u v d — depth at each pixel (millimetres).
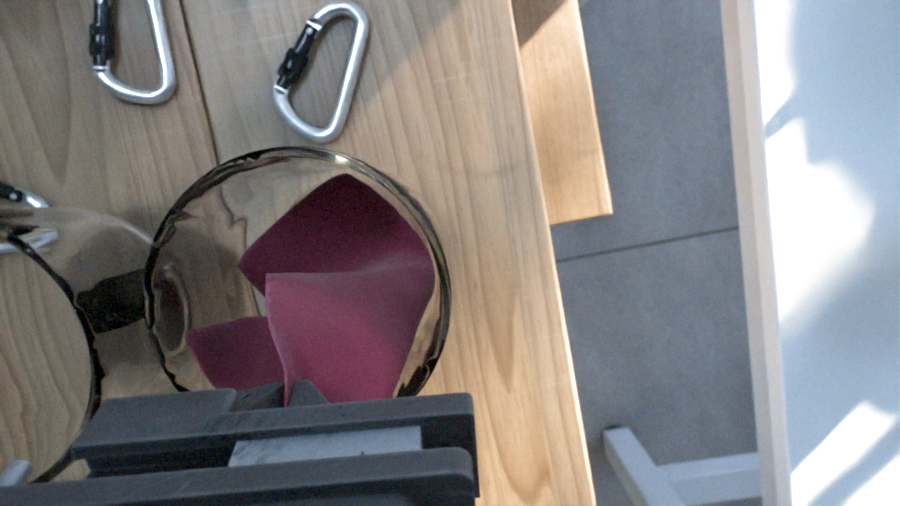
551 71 650
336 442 136
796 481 438
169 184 360
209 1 349
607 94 1097
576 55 649
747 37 411
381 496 123
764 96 407
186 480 125
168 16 349
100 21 339
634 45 1088
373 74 355
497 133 361
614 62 1091
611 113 1101
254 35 351
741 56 423
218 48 352
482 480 384
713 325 1149
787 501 445
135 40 350
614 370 1155
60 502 122
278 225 299
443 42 354
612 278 1135
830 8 401
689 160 1113
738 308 1146
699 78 1097
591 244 1127
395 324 228
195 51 352
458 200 364
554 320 374
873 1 401
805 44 404
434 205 364
